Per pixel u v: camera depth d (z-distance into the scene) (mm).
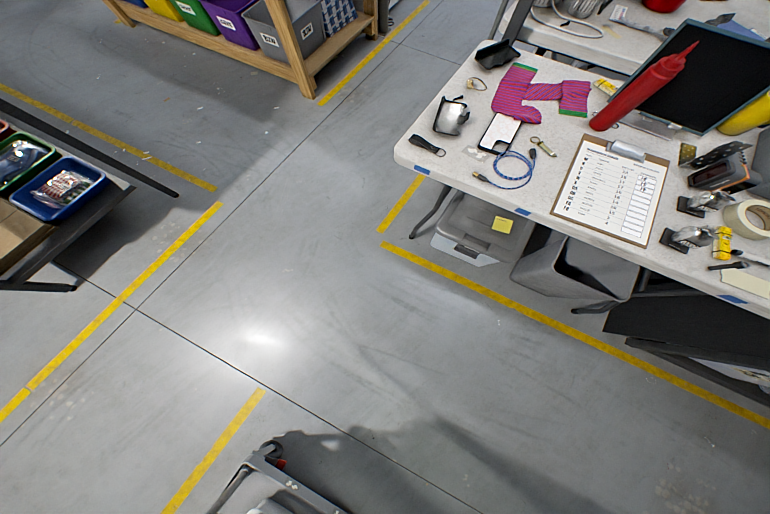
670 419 1059
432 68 1718
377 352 1127
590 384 1098
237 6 1505
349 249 1284
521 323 1177
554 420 1051
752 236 529
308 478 975
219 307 1180
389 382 1088
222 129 1521
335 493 962
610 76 1719
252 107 1581
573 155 603
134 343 1124
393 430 1031
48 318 1152
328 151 1480
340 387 1079
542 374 1108
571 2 798
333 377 1091
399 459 1000
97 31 1788
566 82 665
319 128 1535
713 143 621
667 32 724
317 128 1534
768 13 795
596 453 1016
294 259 1262
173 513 935
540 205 557
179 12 1501
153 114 1550
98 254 1255
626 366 1124
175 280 1218
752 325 759
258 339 1137
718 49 501
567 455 1012
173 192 1330
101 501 943
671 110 586
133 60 1699
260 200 1367
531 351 1138
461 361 1120
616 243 531
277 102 1597
